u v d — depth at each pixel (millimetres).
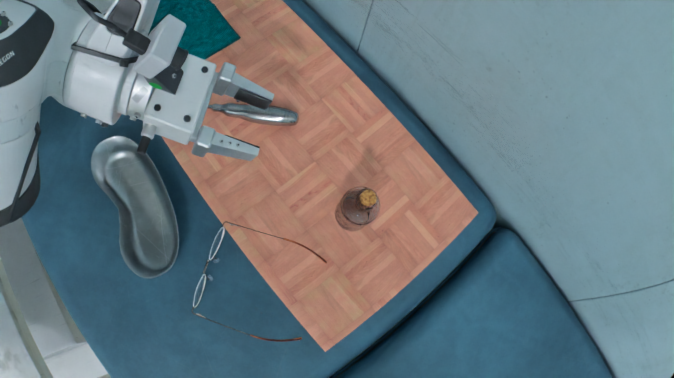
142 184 549
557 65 344
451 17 452
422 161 567
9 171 248
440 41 495
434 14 475
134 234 516
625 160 302
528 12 345
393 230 523
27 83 230
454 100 537
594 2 265
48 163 559
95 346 445
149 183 550
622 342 361
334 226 527
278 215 533
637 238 309
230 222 528
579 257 429
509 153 485
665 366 209
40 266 830
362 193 446
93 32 288
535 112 407
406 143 579
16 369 450
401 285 489
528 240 532
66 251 501
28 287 802
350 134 585
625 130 290
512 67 406
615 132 304
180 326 464
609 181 335
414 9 503
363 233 522
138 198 540
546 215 468
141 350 445
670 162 238
